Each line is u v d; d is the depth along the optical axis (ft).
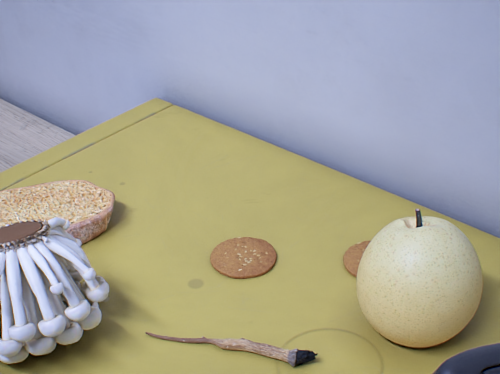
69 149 2.631
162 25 2.791
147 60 2.924
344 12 2.255
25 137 3.397
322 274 2.071
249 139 2.650
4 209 2.231
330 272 2.077
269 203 2.343
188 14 2.681
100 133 2.713
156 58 2.886
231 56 2.629
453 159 2.213
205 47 2.693
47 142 3.355
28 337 1.696
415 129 2.259
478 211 2.227
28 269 1.740
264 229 2.239
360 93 2.338
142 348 1.864
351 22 2.253
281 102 2.565
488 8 1.951
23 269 1.746
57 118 3.502
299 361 1.792
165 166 2.526
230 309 1.970
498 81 2.018
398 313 1.736
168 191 2.409
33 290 1.732
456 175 2.228
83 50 3.165
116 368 1.812
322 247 2.164
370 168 2.431
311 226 2.244
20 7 3.348
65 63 3.287
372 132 2.368
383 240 1.783
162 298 2.010
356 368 1.793
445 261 1.711
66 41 3.219
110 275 2.089
